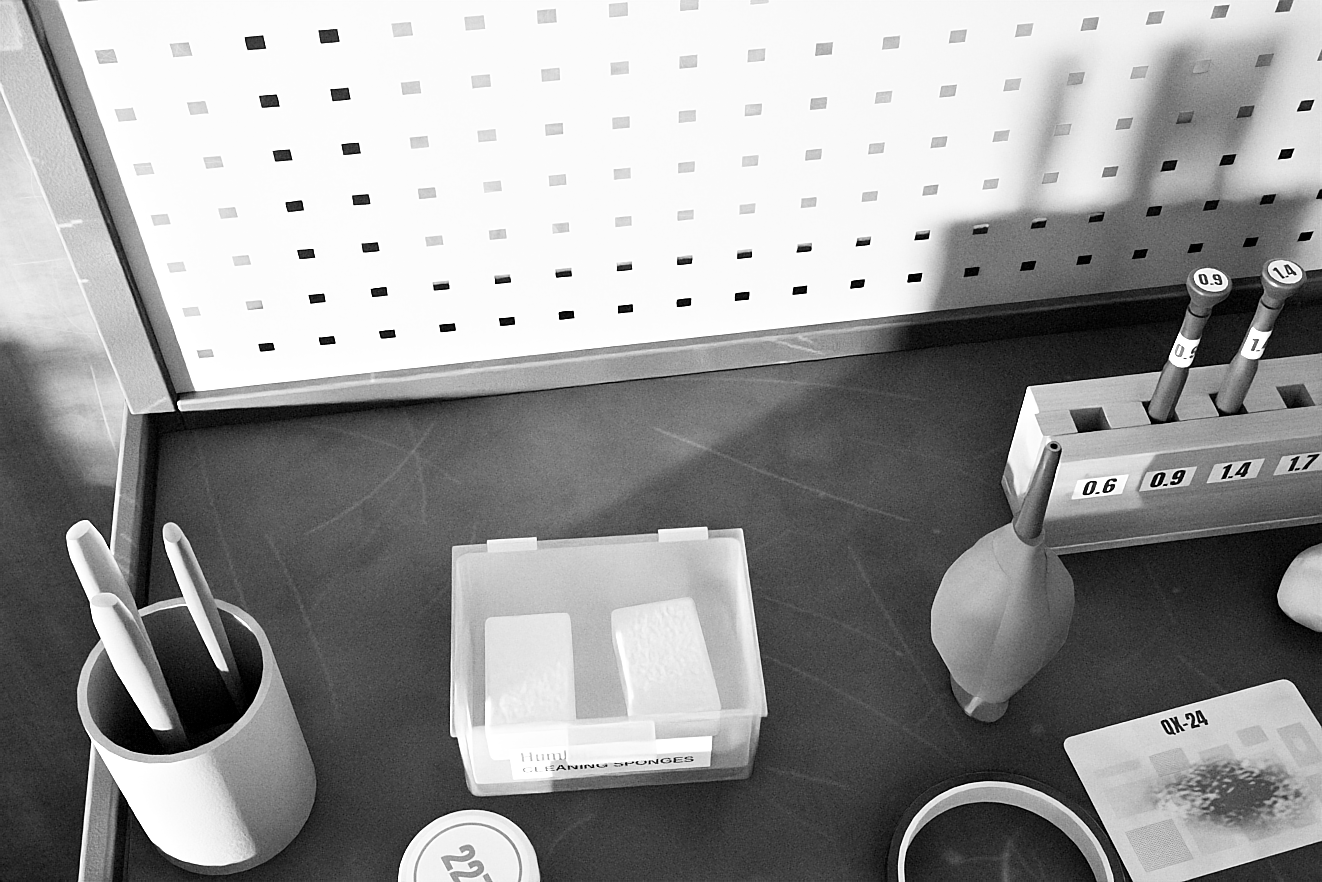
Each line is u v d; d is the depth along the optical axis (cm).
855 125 60.5
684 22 55.7
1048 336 70.7
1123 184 65.0
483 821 52.5
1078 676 59.3
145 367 64.5
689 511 64.6
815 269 66.4
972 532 63.7
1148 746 57.3
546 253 63.5
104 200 58.1
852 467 66.0
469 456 66.6
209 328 64.1
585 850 55.0
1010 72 59.5
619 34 55.7
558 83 57.0
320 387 67.0
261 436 67.4
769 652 60.2
